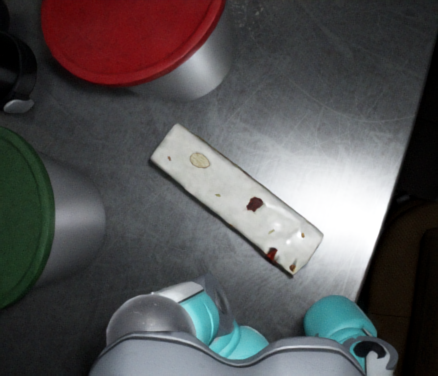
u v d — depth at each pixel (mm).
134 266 403
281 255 323
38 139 438
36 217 307
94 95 426
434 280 514
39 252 303
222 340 164
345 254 360
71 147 427
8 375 429
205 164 340
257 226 329
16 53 394
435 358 451
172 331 121
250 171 384
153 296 132
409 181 1192
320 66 376
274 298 371
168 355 112
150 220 402
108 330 129
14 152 316
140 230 404
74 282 416
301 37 382
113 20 304
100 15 307
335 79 372
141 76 293
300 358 112
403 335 925
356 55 369
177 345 116
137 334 119
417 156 1191
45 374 418
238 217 333
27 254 307
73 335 413
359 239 358
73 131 428
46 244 303
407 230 942
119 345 117
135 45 298
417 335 566
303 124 376
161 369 109
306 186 372
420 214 939
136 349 114
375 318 945
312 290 364
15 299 306
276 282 372
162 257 397
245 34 394
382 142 359
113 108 419
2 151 319
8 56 381
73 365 411
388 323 935
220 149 392
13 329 430
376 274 954
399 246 943
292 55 382
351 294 357
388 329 934
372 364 164
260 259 377
